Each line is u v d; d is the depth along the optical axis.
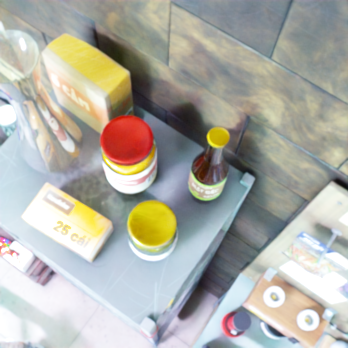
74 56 0.777
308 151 0.724
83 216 0.807
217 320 1.482
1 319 2.232
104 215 0.864
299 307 1.247
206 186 0.779
